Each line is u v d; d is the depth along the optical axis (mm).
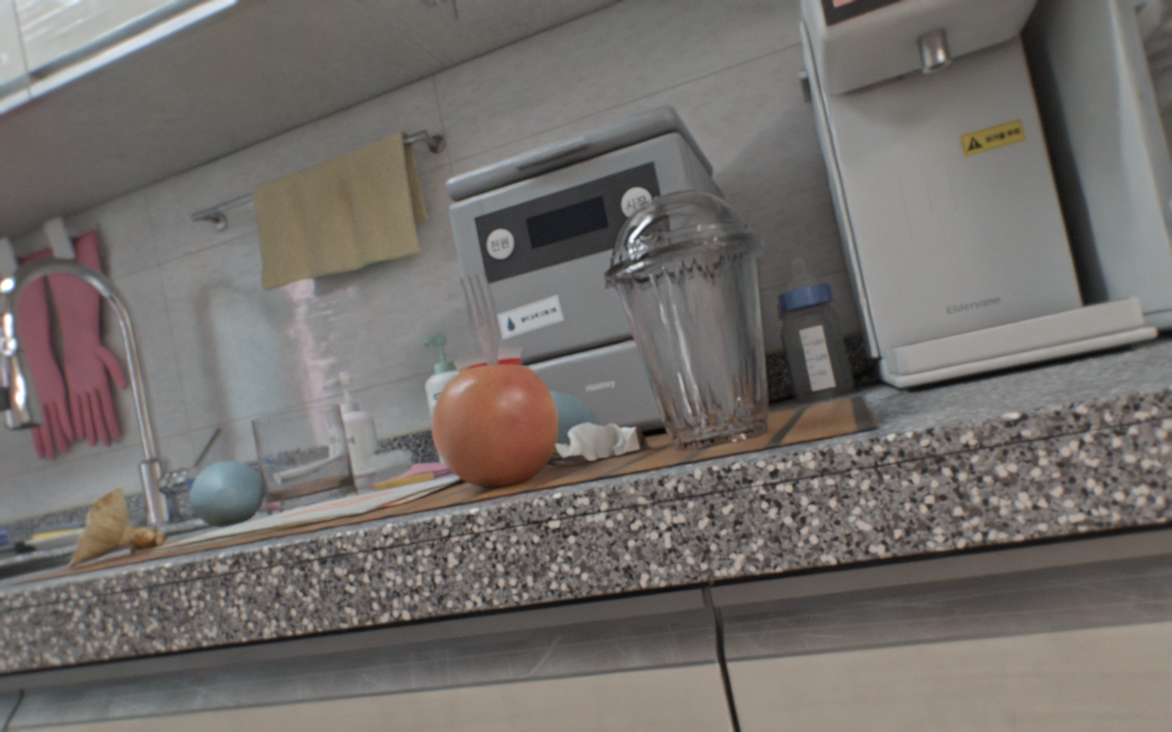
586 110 1062
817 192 968
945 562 322
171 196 1301
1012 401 342
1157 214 520
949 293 672
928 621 330
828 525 318
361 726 418
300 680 440
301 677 441
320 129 1202
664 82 1026
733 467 330
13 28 977
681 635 369
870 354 768
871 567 331
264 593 412
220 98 1077
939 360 550
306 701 430
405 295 1162
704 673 357
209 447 1243
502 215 772
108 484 1367
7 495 1449
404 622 417
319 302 1212
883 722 332
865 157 691
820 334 760
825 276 968
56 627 462
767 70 983
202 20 886
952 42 620
